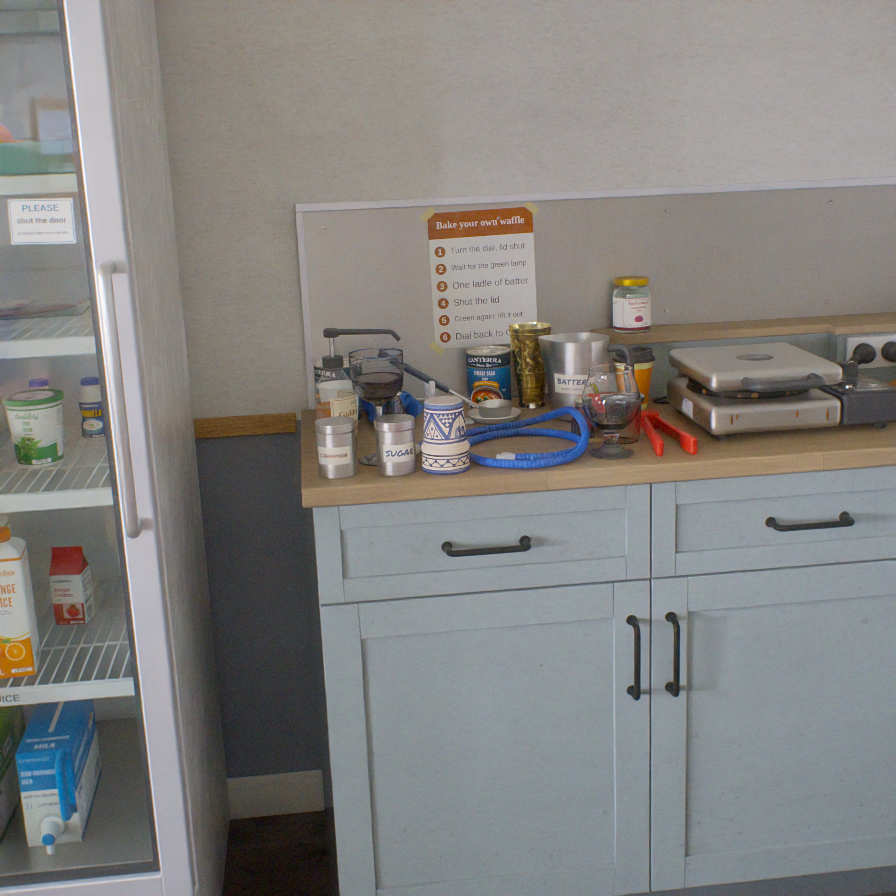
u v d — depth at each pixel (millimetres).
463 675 2029
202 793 2112
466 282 2425
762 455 1981
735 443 2061
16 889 1876
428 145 2357
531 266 2433
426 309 2430
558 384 2249
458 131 2358
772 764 2141
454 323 2443
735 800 2150
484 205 2394
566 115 2375
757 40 2383
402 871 2105
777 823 2171
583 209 2419
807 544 2037
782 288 2508
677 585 2026
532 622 2012
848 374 2177
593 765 2099
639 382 2282
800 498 2023
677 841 2147
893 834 2202
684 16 2355
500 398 2373
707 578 2030
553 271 2442
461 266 2416
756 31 2379
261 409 2444
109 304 1618
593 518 1988
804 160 2452
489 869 2124
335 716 2010
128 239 1685
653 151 2412
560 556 1998
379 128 2339
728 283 2491
